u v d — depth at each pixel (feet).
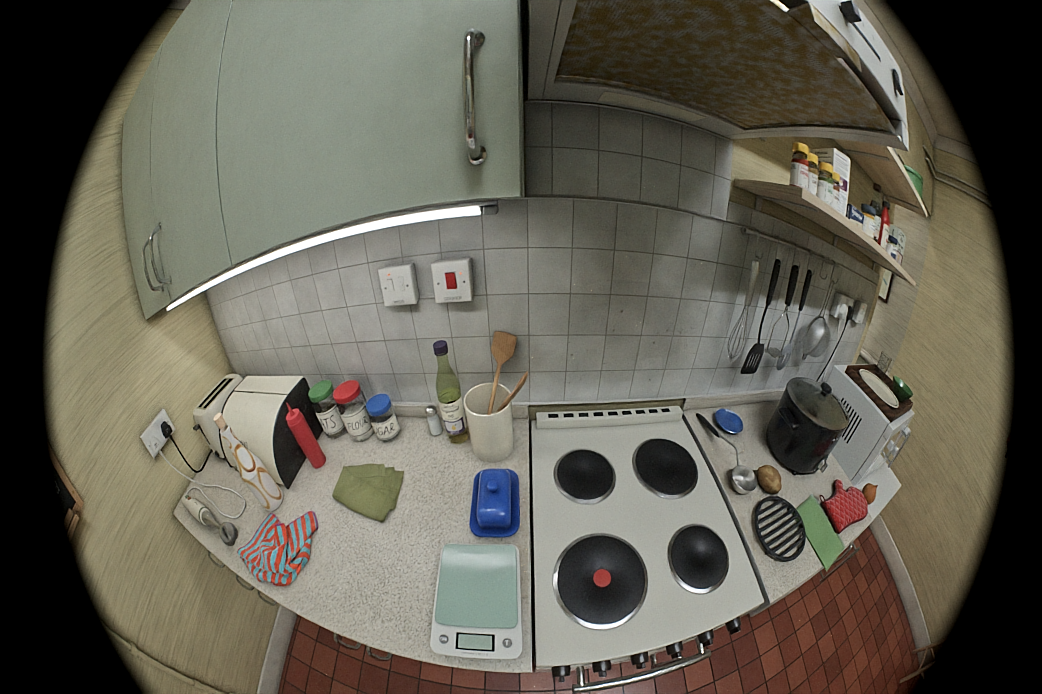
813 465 1.620
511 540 1.687
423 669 2.497
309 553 1.366
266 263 1.782
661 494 1.918
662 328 2.221
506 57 0.593
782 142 1.284
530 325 2.210
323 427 2.270
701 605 1.182
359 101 0.618
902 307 2.095
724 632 2.546
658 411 2.566
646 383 2.509
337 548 1.478
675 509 1.807
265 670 1.323
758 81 0.525
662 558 1.512
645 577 1.413
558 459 2.291
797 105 0.509
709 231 1.779
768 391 2.597
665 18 0.406
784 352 2.083
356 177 0.769
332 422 2.273
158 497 0.839
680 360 2.383
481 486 1.854
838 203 1.066
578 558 1.567
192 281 0.829
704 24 0.360
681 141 1.451
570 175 1.642
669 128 1.412
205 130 0.414
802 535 1.256
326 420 2.226
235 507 1.449
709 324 2.192
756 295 2.023
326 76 0.527
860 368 1.806
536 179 1.659
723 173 1.527
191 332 1.623
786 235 1.694
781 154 1.346
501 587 1.342
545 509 1.910
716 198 1.638
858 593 1.613
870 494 1.205
